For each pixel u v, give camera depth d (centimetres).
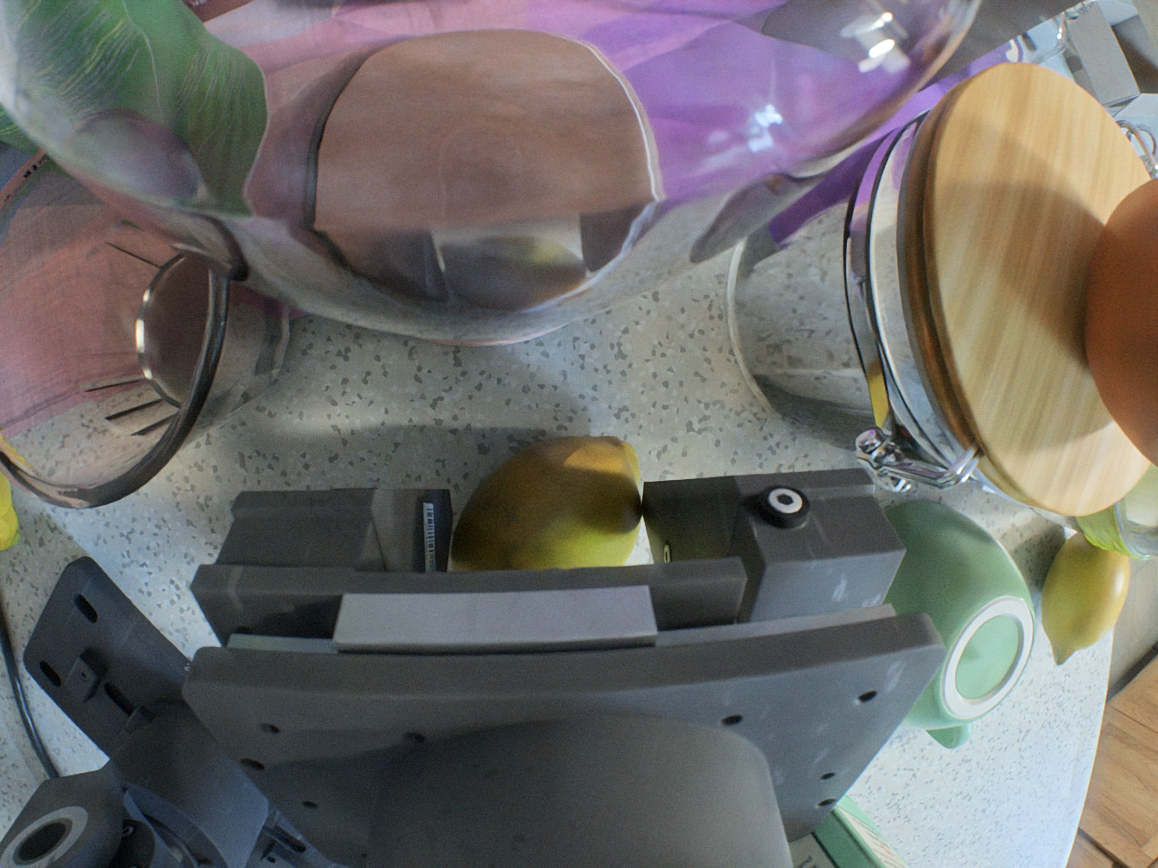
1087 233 10.1
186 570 20.5
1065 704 26.7
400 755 7.5
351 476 20.9
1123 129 124.7
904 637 7.2
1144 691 123.6
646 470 22.1
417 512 13.5
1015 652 18.4
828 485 10.1
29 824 10.3
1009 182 9.7
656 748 6.9
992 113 9.6
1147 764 98.4
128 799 13.6
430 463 21.2
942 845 26.6
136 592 20.3
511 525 16.9
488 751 6.9
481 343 19.4
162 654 19.7
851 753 8.7
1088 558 21.7
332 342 20.4
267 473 20.6
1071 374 10.3
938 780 25.7
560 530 17.0
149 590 20.4
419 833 6.3
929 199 9.6
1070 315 10.2
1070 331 10.2
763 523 9.6
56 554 19.7
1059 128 9.8
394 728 7.1
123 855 10.9
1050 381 10.2
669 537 15.5
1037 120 9.7
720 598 8.4
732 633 8.1
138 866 10.3
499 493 17.5
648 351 21.7
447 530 18.0
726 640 7.4
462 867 5.7
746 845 6.2
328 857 10.3
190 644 20.8
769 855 6.3
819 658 7.1
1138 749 105.7
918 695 7.8
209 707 6.9
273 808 20.0
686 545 13.7
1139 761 101.5
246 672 6.7
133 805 13.7
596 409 21.7
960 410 10.7
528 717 7.0
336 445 20.8
